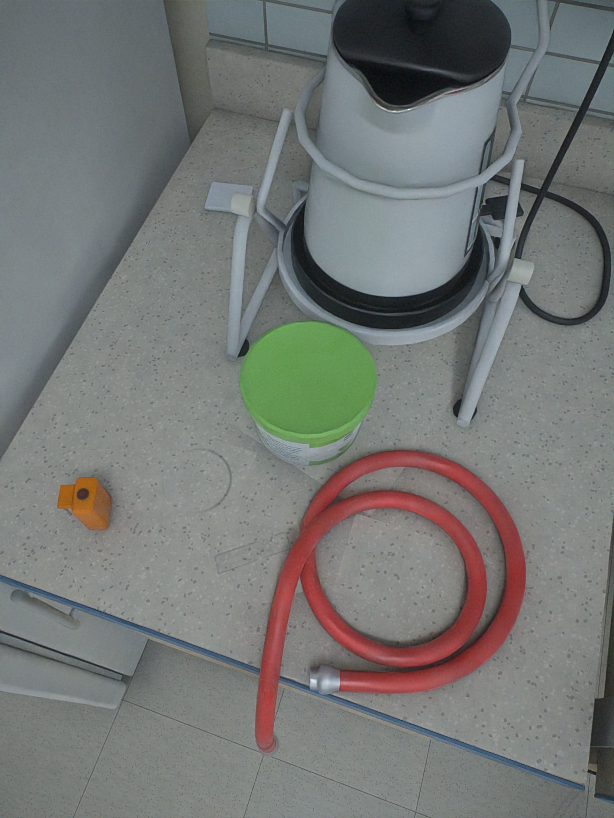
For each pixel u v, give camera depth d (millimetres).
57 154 567
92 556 528
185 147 812
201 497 553
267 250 687
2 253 533
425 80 510
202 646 494
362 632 499
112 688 1146
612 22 589
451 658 489
